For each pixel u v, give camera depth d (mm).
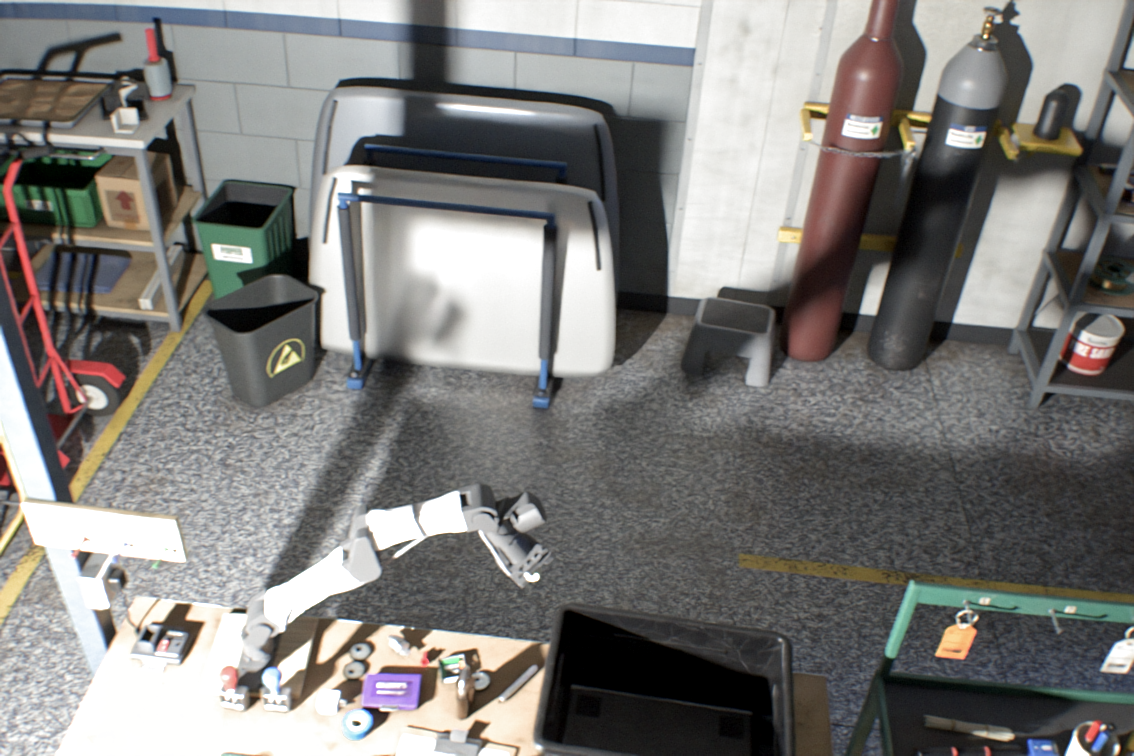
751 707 2227
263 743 2126
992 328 4593
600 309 4047
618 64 4058
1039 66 3894
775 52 3970
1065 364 4330
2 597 3322
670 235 4481
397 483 3806
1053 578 3599
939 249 4095
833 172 3965
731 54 3991
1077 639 3397
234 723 2158
